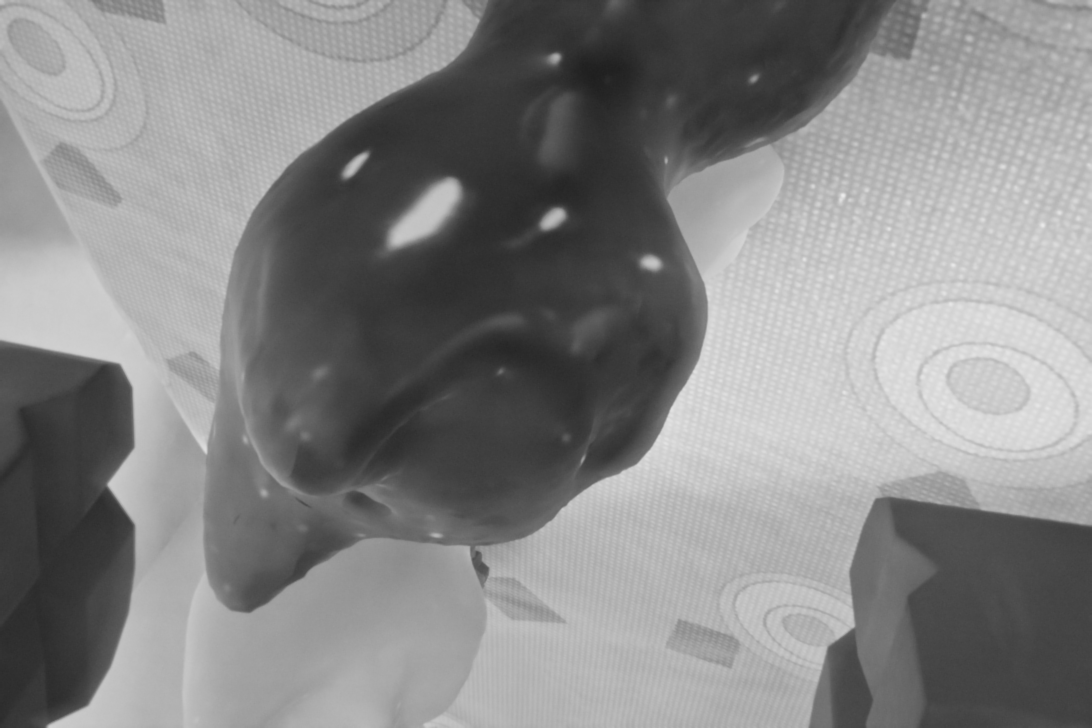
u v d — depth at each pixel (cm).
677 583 30.5
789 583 28.6
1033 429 22.2
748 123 11.7
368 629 14.7
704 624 31.3
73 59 25.8
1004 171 18.7
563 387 8.9
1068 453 22.2
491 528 9.7
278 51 23.2
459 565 16.1
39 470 5.9
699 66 11.0
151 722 55.8
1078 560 5.8
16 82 27.1
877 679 6.0
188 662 14.4
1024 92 17.7
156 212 28.4
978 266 20.2
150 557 59.8
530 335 8.7
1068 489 22.9
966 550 5.8
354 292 8.1
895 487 24.8
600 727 38.0
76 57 25.7
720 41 11.1
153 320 31.8
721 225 19.2
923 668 5.0
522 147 9.3
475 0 20.5
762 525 27.5
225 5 22.9
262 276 8.5
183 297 30.5
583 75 10.4
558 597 33.4
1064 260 19.4
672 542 29.3
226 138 25.6
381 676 14.8
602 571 31.5
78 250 46.8
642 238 9.5
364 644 14.7
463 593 15.8
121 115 26.4
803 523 26.8
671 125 10.9
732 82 11.3
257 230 9.1
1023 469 23.0
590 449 9.7
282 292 8.2
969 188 19.2
